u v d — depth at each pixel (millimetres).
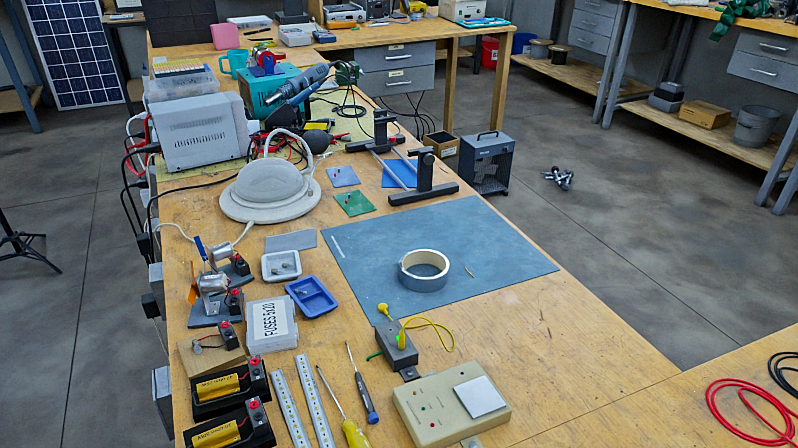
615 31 3390
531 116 3882
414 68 2542
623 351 753
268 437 616
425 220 1052
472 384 664
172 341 770
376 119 1234
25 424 1625
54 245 2456
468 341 770
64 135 3580
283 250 963
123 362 1841
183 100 1213
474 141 2685
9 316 2042
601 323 802
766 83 2590
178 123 1172
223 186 1180
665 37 3641
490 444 625
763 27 2505
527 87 4466
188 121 1181
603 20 3468
